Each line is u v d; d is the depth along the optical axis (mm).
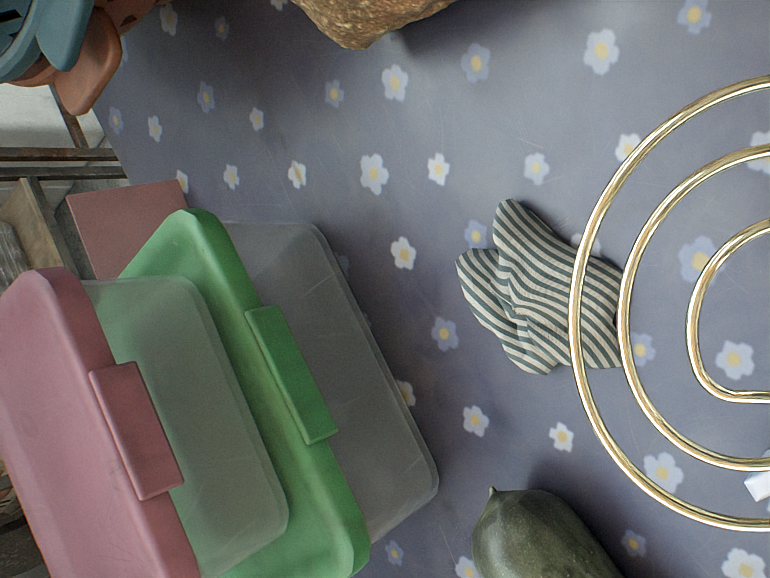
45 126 1704
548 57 290
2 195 1855
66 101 336
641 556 315
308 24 354
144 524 254
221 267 308
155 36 420
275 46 369
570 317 95
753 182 257
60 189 1961
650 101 271
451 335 346
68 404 272
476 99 312
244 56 383
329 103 358
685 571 304
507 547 289
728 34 251
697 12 255
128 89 444
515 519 295
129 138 454
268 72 376
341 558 302
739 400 96
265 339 304
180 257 324
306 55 359
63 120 1740
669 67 265
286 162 383
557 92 291
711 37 255
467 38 308
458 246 333
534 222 301
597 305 283
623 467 97
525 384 329
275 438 314
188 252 320
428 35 318
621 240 289
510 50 298
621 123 279
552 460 330
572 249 293
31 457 300
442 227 336
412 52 324
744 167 258
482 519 304
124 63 441
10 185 1841
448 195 330
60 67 301
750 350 270
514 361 304
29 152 1543
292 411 301
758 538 284
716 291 272
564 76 288
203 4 392
